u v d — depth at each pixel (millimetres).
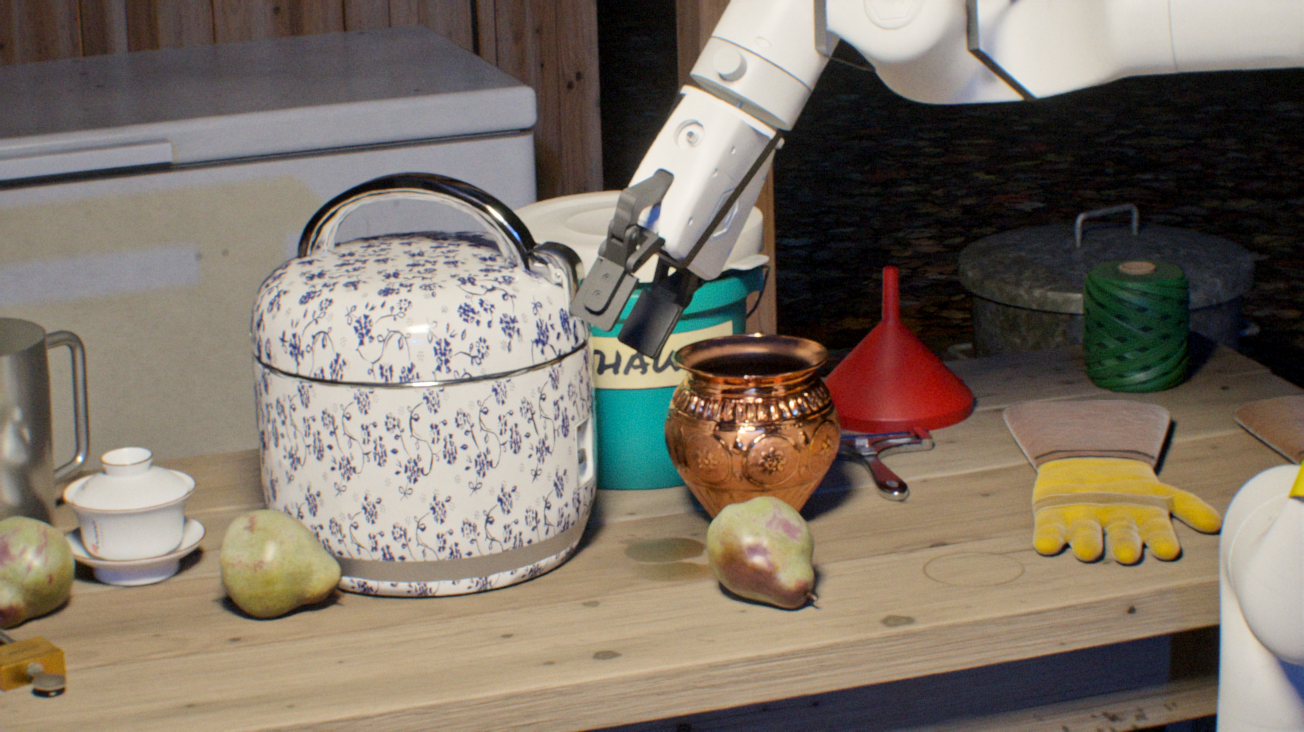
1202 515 2090
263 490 2074
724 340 2171
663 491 2238
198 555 2126
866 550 2090
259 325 2022
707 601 2000
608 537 2137
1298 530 1722
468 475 1983
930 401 2370
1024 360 2559
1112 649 2047
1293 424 2273
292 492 2023
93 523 2048
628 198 1784
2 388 2067
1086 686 2048
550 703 1865
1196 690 2080
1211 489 2193
